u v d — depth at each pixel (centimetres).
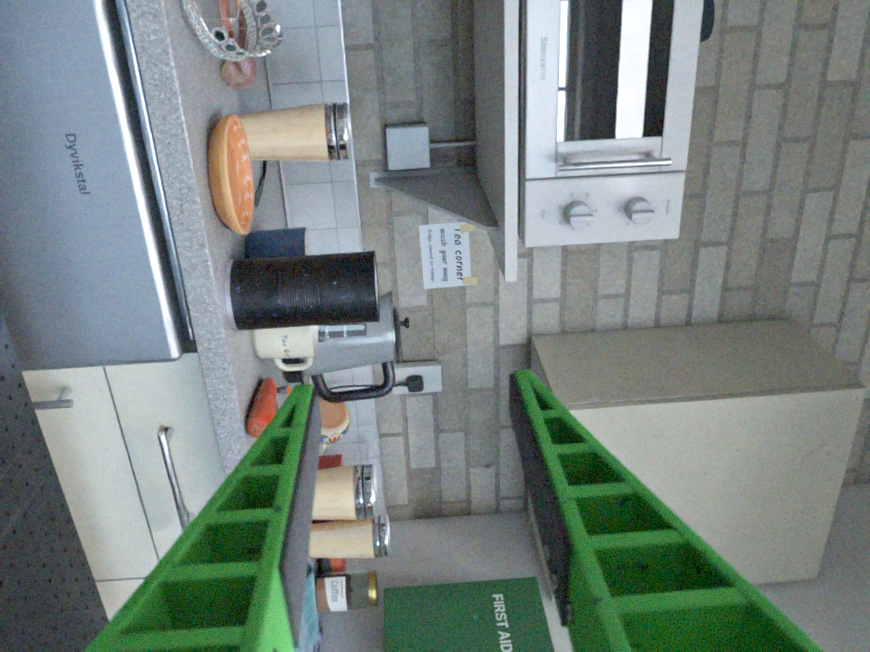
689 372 151.6
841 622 155.6
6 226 87.4
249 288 97.3
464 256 159.5
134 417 104.9
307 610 137.2
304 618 136.5
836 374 148.3
